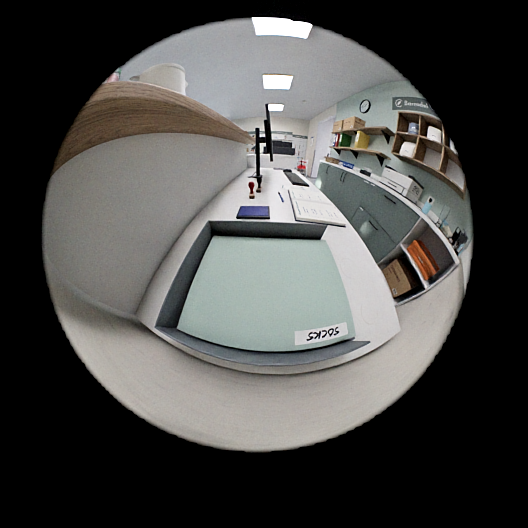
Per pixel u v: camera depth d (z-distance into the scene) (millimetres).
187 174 298
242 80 770
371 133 655
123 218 115
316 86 705
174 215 273
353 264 205
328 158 1778
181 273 155
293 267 197
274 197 482
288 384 61
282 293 161
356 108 654
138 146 101
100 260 62
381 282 150
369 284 157
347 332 93
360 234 1048
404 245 443
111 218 87
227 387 50
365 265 196
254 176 779
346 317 112
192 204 358
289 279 179
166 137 163
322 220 319
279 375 88
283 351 101
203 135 314
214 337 108
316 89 798
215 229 273
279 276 185
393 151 401
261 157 1125
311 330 110
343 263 211
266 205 422
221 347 97
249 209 377
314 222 330
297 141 3531
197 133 268
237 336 112
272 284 174
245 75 632
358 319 113
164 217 234
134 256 143
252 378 79
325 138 2535
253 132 3454
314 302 143
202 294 158
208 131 280
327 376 58
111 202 82
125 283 110
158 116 72
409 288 291
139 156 115
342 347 71
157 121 85
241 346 101
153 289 165
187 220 339
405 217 397
